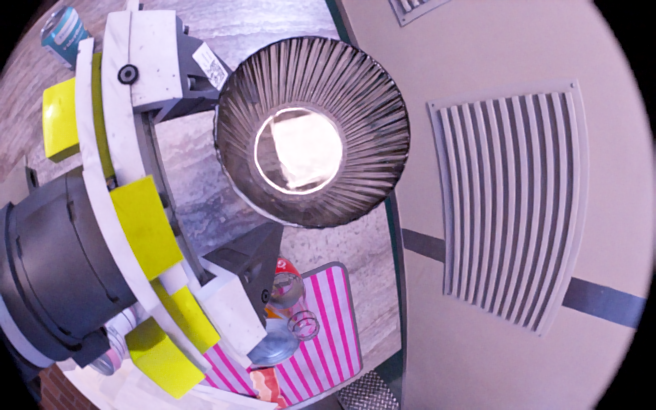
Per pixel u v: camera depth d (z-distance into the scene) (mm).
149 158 63
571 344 117
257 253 109
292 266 220
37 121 96
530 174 213
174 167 236
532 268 231
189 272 78
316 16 281
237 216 280
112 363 113
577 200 136
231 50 240
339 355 387
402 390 817
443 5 214
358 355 412
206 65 74
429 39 281
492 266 310
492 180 284
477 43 207
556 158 162
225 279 87
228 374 290
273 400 320
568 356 113
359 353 412
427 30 273
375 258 390
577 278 138
